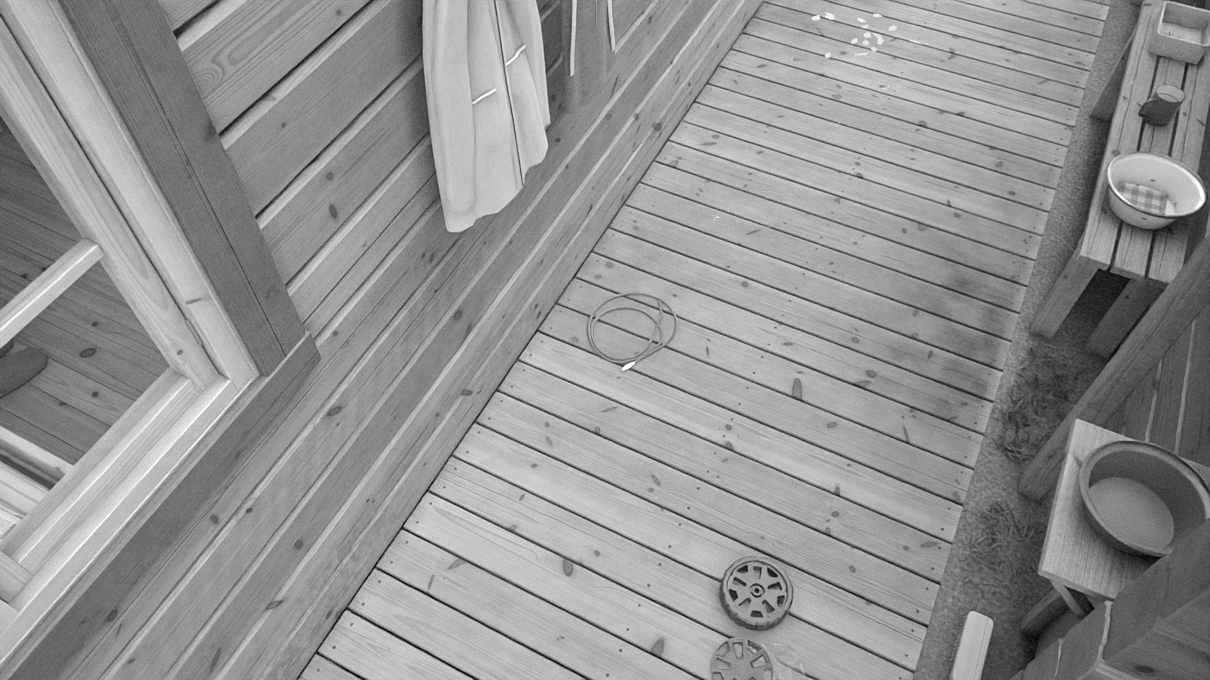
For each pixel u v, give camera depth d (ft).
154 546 4.717
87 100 3.478
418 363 6.865
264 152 4.479
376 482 6.958
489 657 7.036
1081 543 4.837
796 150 10.500
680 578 7.408
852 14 12.100
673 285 9.289
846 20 12.020
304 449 5.834
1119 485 5.027
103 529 4.421
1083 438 5.224
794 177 10.225
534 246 8.188
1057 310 8.522
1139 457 4.950
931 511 7.747
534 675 6.951
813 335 8.926
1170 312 5.773
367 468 6.735
